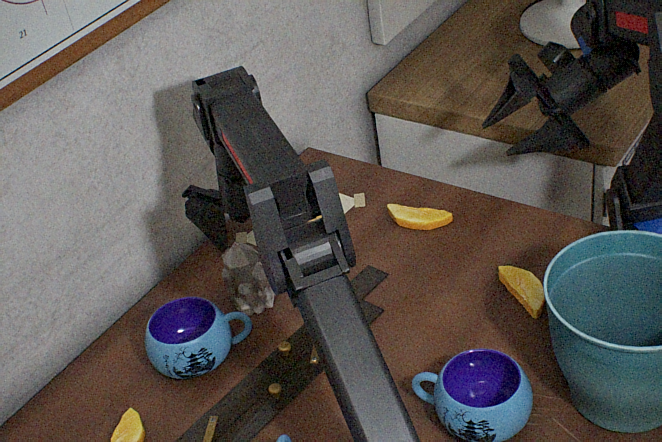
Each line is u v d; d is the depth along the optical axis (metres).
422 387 1.143
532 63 1.702
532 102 1.602
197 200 1.237
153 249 1.361
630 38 1.051
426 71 1.733
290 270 0.925
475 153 1.640
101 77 1.198
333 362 0.901
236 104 1.051
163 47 1.275
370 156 1.798
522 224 1.356
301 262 0.932
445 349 1.187
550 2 1.819
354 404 0.887
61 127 1.166
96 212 1.251
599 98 1.583
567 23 1.740
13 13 1.041
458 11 1.902
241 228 1.441
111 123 1.232
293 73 1.530
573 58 1.278
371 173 1.506
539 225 1.349
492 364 1.112
